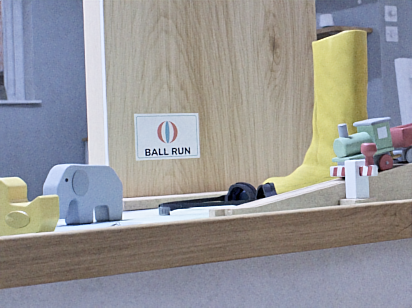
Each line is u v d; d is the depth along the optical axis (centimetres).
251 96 150.7
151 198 134.7
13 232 90.7
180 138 142.4
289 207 110.6
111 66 136.2
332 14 579.2
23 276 80.2
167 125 141.2
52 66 725.1
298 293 103.6
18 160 705.5
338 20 574.9
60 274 82.2
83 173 109.6
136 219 113.9
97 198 111.2
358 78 133.7
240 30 150.0
